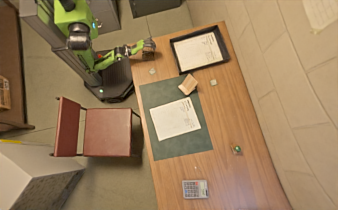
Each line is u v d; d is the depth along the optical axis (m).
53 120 2.228
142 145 2.050
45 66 2.387
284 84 0.945
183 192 1.205
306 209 1.052
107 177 2.026
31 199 1.391
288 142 1.015
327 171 0.860
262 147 1.216
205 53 1.378
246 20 1.149
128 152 1.576
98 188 2.014
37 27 1.088
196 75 1.362
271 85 1.045
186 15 2.303
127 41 2.325
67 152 1.376
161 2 2.201
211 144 1.253
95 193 2.008
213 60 1.361
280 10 0.887
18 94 2.123
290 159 1.035
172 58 1.409
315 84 0.791
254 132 1.240
